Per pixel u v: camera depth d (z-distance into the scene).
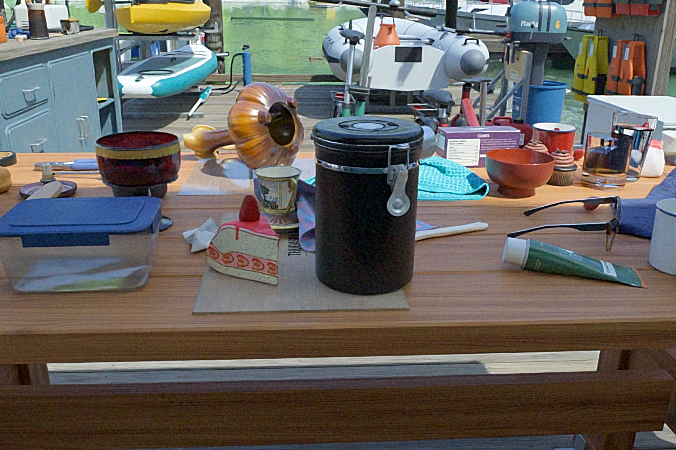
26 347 0.648
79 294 0.724
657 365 1.284
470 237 0.915
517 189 1.100
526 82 5.043
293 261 0.814
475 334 0.678
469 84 3.135
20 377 1.317
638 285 0.762
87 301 0.708
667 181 1.117
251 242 0.740
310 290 0.734
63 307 0.693
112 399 1.113
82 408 1.116
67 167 1.225
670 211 0.840
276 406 1.141
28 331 0.644
